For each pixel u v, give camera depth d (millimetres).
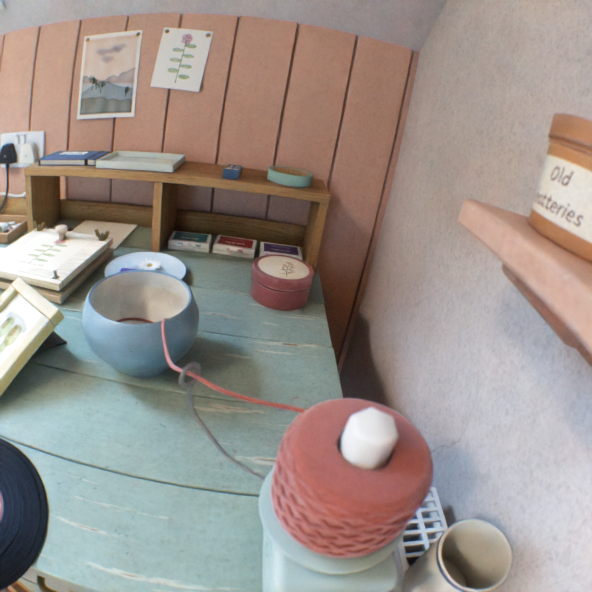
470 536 269
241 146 756
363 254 882
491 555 248
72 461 294
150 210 789
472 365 420
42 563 193
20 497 235
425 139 629
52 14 545
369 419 190
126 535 245
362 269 902
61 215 778
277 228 821
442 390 483
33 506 233
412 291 637
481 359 403
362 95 709
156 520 266
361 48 659
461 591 203
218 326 531
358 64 676
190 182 632
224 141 749
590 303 121
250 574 240
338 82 696
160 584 215
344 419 215
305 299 614
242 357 482
